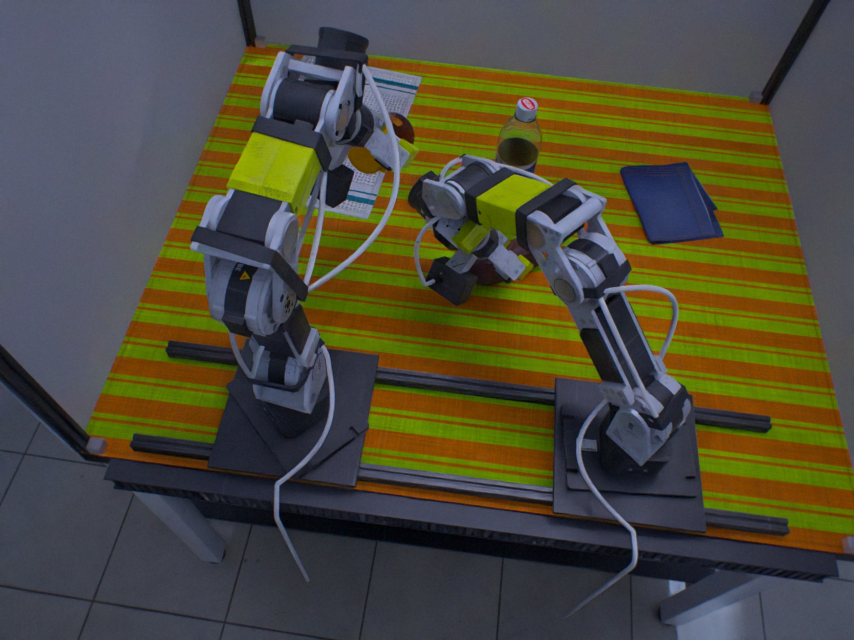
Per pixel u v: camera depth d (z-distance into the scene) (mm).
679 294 1145
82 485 1647
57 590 1517
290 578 1552
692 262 1184
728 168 1313
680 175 1283
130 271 1050
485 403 1021
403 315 1100
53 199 828
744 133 1368
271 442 937
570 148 1324
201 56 1220
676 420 826
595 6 1301
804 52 1291
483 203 829
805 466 988
